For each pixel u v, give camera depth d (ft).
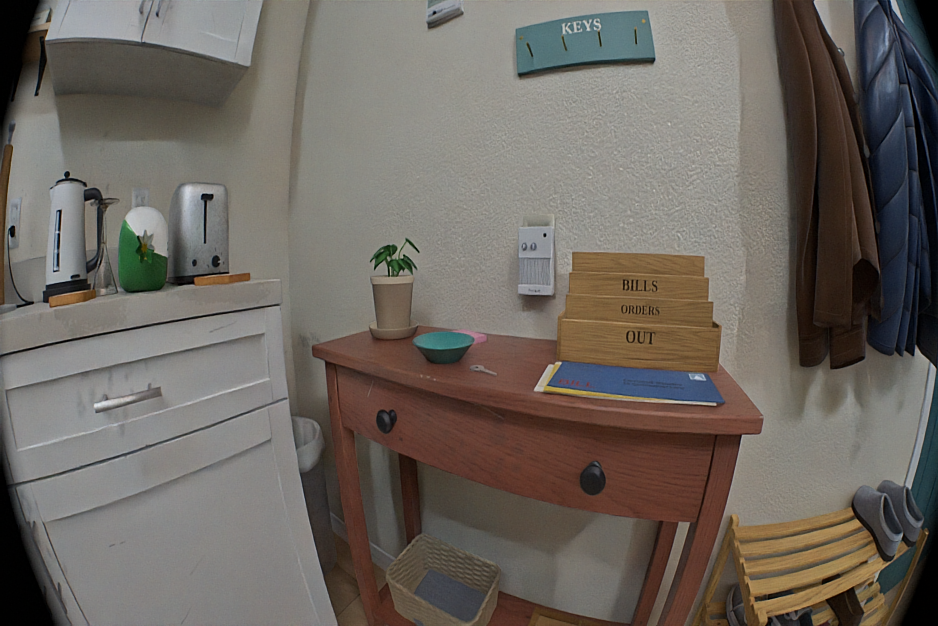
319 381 3.513
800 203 1.084
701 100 1.549
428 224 2.587
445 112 2.445
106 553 0.437
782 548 1.048
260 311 1.654
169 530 0.919
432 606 1.875
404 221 2.705
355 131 2.956
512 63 2.148
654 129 1.733
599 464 1.174
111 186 1.380
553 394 1.244
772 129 1.302
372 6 2.794
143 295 0.919
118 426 0.721
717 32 1.405
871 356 0.877
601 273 1.753
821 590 0.562
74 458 0.387
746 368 1.525
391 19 2.672
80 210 0.800
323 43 3.223
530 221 2.168
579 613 2.151
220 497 1.304
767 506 1.393
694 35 1.498
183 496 1.063
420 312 2.684
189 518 1.070
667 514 1.041
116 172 1.417
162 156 1.948
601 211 1.952
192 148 2.295
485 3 2.201
